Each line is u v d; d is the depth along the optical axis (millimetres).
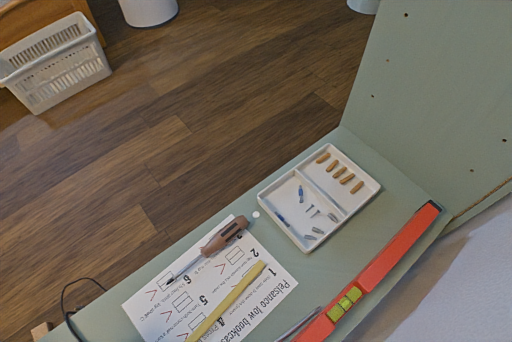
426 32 308
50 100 1271
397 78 380
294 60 1413
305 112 1224
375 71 404
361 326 507
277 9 1686
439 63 317
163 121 1220
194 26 1609
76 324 363
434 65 324
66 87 1283
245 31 1562
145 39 1561
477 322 201
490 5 231
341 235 423
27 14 1165
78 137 1190
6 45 1189
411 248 408
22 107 1315
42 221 984
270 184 447
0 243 938
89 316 369
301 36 1524
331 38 1511
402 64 360
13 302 828
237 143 1146
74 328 360
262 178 1056
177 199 1019
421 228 375
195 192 1032
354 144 511
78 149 1155
